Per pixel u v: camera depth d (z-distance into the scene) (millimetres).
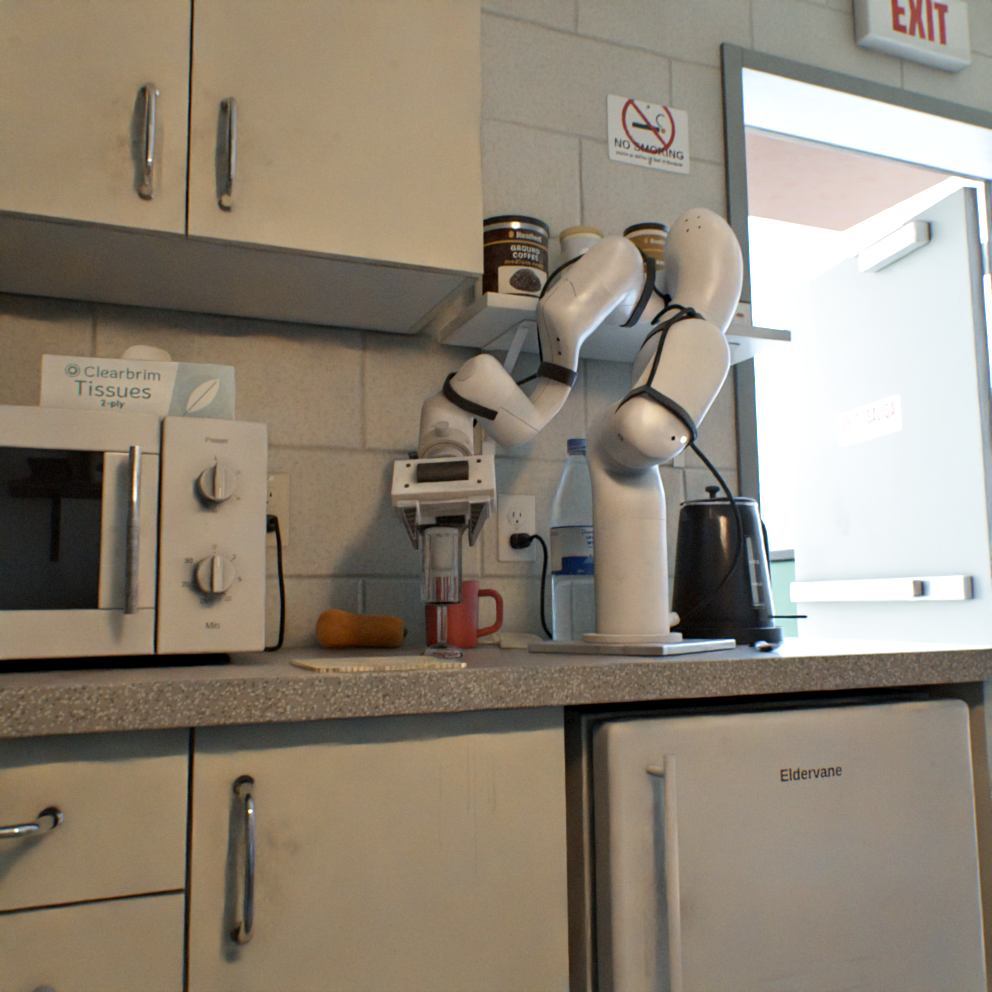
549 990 959
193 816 847
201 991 834
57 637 951
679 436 1149
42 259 1222
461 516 1302
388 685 888
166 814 839
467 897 936
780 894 1055
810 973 1059
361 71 1261
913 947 1118
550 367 1353
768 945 1041
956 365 2471
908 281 2666
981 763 1232
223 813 857
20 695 770
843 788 1104
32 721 771
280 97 1213
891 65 2094
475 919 937
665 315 1282
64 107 1110
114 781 826
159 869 832
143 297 1376
